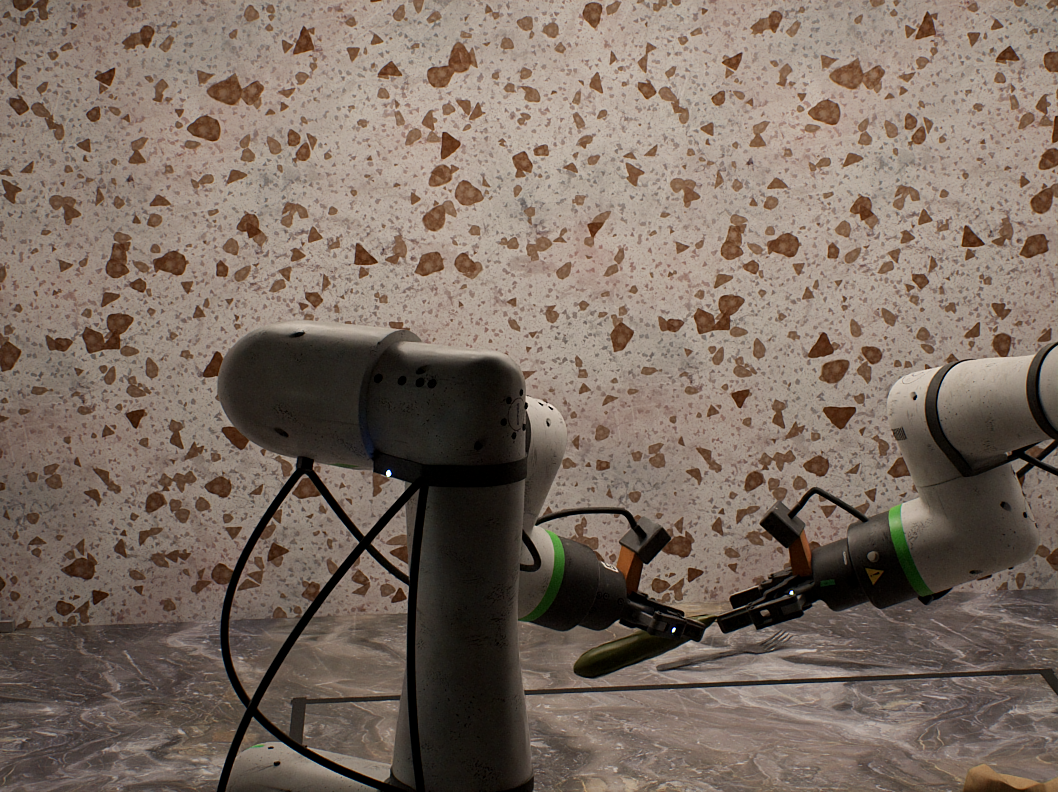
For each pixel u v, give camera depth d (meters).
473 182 3.151
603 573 2.496
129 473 3.215
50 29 3.067
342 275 3.169
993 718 2.852
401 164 3.139
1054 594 3.316
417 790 1.956
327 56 3.098
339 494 3.242
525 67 3.119
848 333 3.235
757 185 3.177
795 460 3.273
